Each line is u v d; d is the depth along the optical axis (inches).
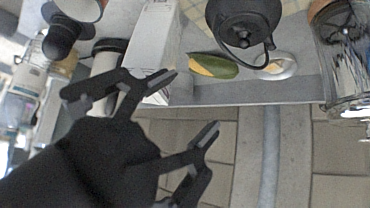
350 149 16.09
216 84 22.76
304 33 10.46
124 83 5.07
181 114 34.47
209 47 14.97
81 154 3.54
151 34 8.67
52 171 2.46
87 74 24.40
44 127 17.82
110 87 5.38
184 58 17.67
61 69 16.47
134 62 8.25
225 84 21.92
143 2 10.54
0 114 194.08
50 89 19.22
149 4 9.55
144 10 9.43
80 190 2.49
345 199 14.53
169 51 9.36
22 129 50.37
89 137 3.80
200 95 23.73
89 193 2.62
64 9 7.99
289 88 16.81
